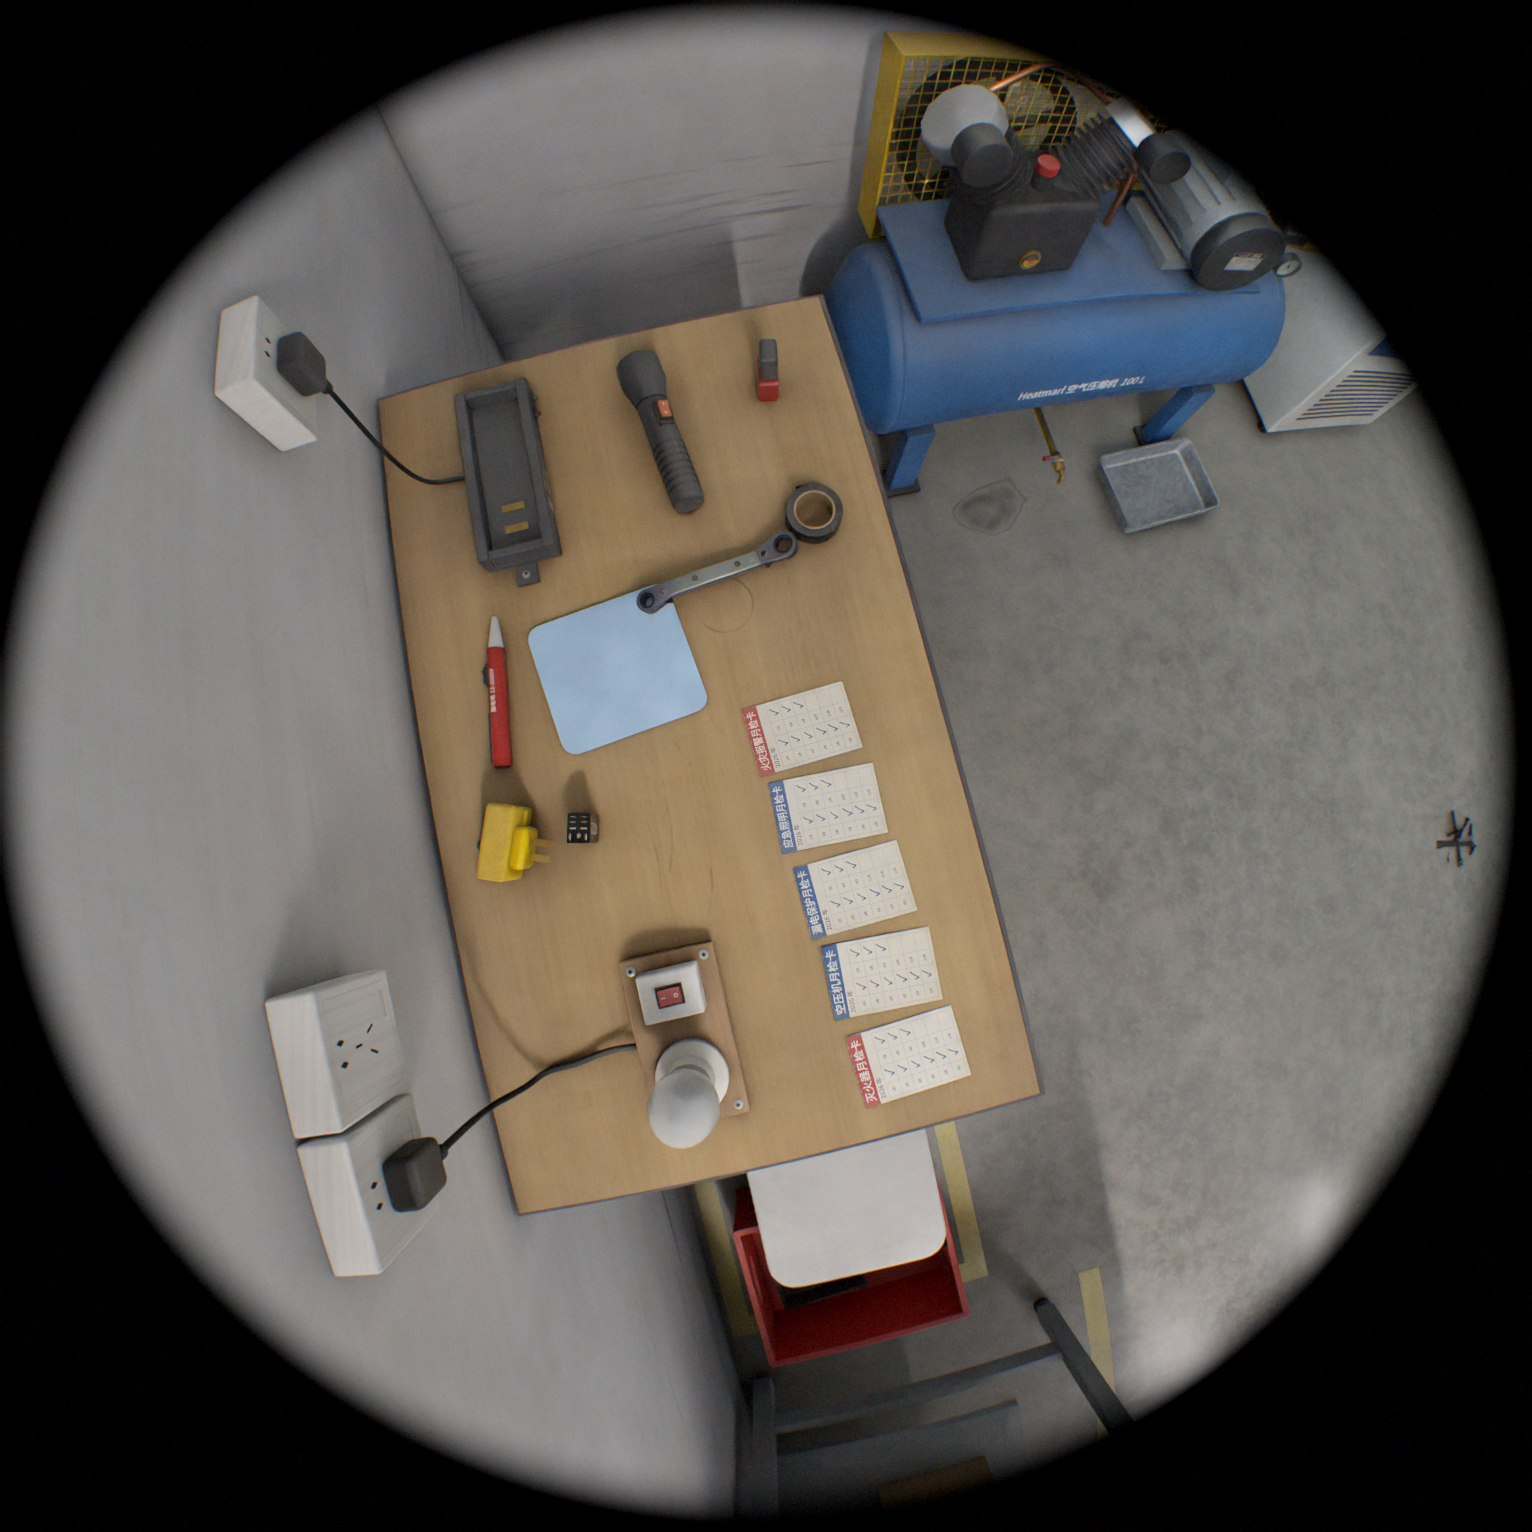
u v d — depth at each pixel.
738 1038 0.613
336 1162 0.351
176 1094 0.281
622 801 0.640
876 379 1.159
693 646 0.659
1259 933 1.399
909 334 1.089
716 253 1.277
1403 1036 1.363
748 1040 0.612
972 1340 1.292
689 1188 1.340
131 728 0.310
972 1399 1.272
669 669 0.653
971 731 1.458
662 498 0.678
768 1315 1.219
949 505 1.523
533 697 0.653
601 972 0.620
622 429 0.689
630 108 0.926
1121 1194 1.331
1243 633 1.486
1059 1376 1.276
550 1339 0.577
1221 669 1.475
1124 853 1.423
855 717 0.650
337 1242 0.345
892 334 1.089
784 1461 1.046
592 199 1.087
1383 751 1.450
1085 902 1.411
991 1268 1.314
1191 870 1.418
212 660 0.384
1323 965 1.388
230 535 0.420
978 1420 1.053
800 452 0.684
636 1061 0.610
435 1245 0.457
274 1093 0.350
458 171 0.957
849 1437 1.262
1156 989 1.386
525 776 0.643
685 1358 0.973
